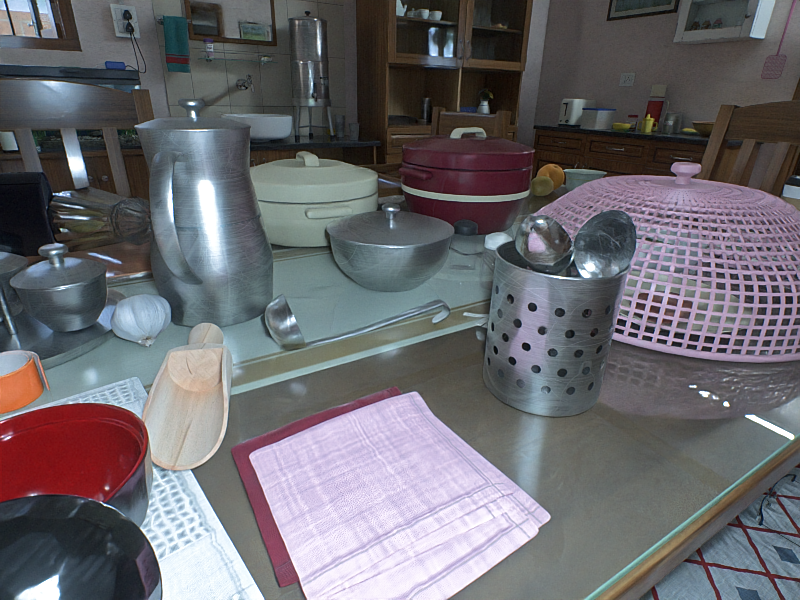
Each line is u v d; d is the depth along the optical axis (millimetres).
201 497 275
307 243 723
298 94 2791
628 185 554
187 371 366
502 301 349
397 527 253
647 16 3180
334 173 714
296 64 2727
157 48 2551
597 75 3572
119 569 168
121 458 251
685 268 438
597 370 349
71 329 454
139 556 179
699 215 462
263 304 503
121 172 1089
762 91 2719
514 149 774
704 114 3000
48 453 247
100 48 2425
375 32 2870
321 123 3165
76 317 444
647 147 2884
